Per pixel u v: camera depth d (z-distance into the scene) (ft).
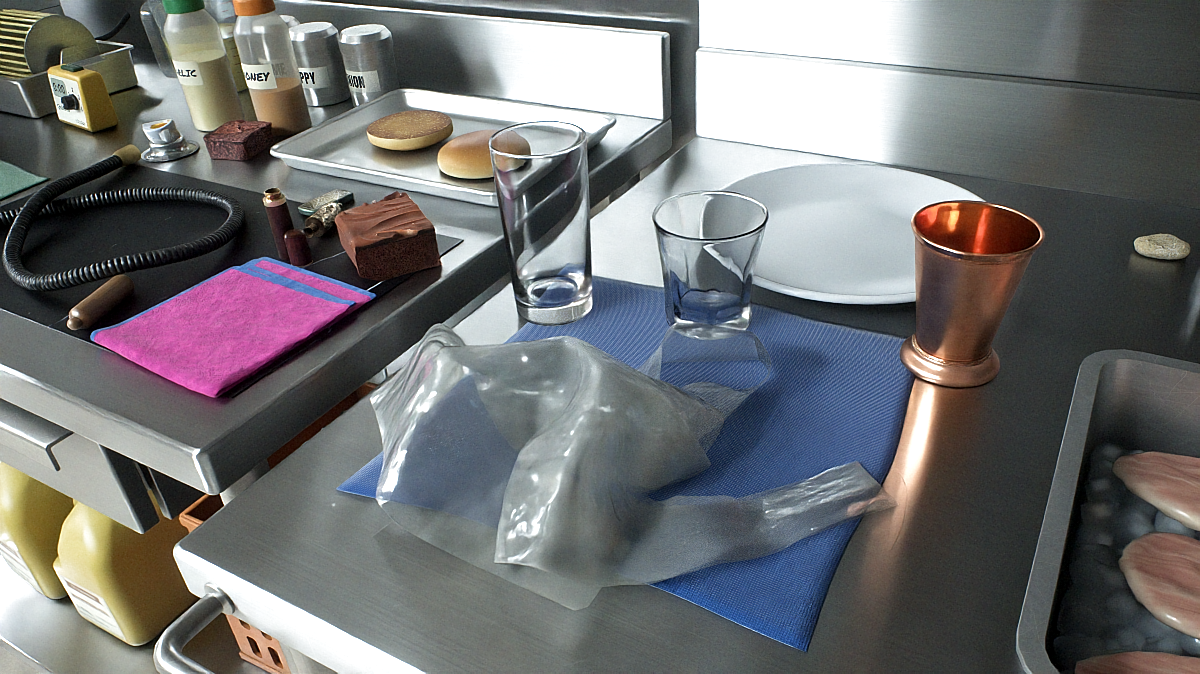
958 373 2.016
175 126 3.483
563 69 3.611
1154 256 2.446
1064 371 2.052
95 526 3.979
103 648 4.262
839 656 1.447
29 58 3.944
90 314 2.362
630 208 2.920
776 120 3.224
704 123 3.376
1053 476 1.766
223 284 2.508
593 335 2.284
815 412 1.971
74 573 4.073
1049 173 2.847
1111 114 2.674
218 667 4.134
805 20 3.042
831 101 3.086
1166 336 2.145
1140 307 2.257
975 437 1.877
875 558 1.615
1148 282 2.356
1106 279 2.380
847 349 2.166
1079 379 2.002
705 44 3.269
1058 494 1.706
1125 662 1.559
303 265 2.615
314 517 1.786
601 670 1.450
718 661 1.452
